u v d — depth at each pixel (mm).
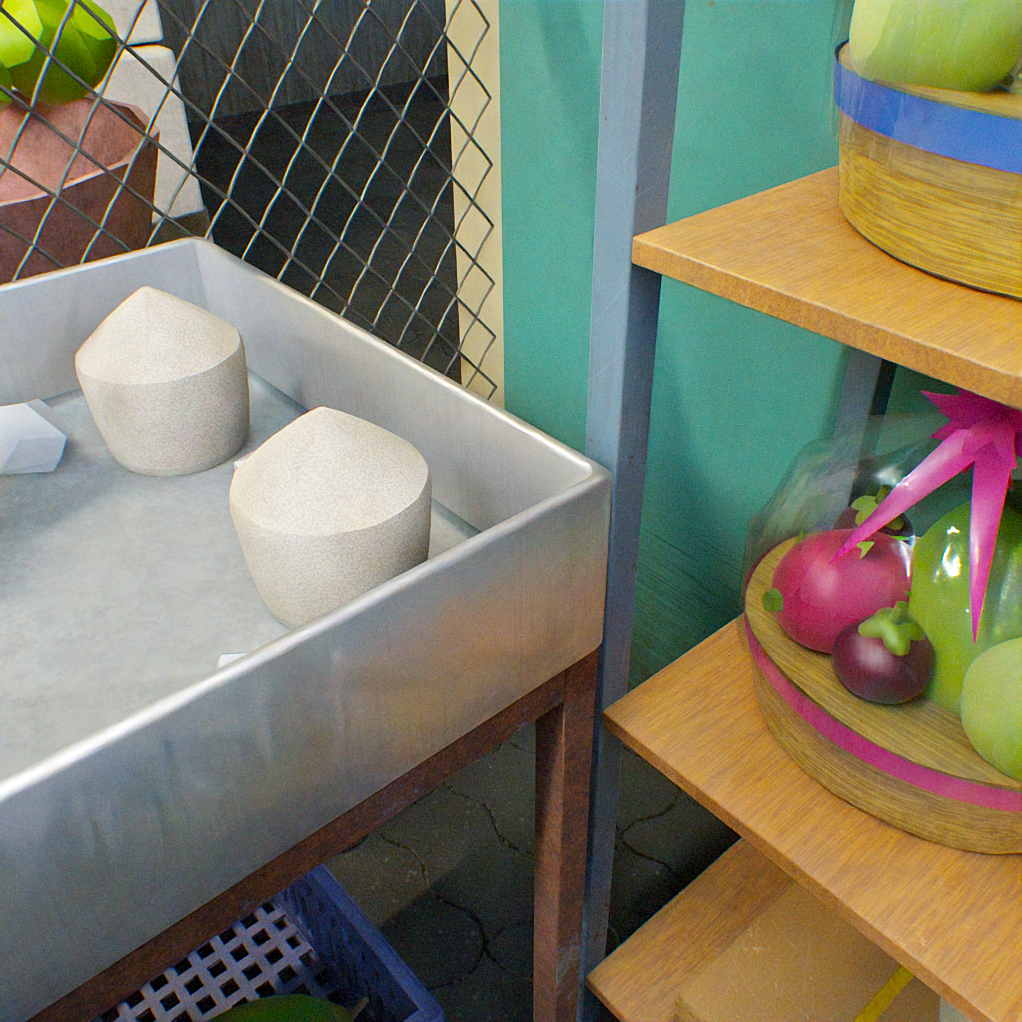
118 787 427
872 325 459
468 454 674
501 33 1103
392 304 2621
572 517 563
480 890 1205
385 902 1193
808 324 485
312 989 1089
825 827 683
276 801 500
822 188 616
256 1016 924
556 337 1236
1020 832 640
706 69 919
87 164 1407
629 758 1369
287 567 589
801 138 872
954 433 604
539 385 1301
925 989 907
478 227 1272
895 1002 898
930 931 621
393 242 2992
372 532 581
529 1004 1091
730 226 563
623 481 653
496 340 1337
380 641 499
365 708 515
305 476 580
